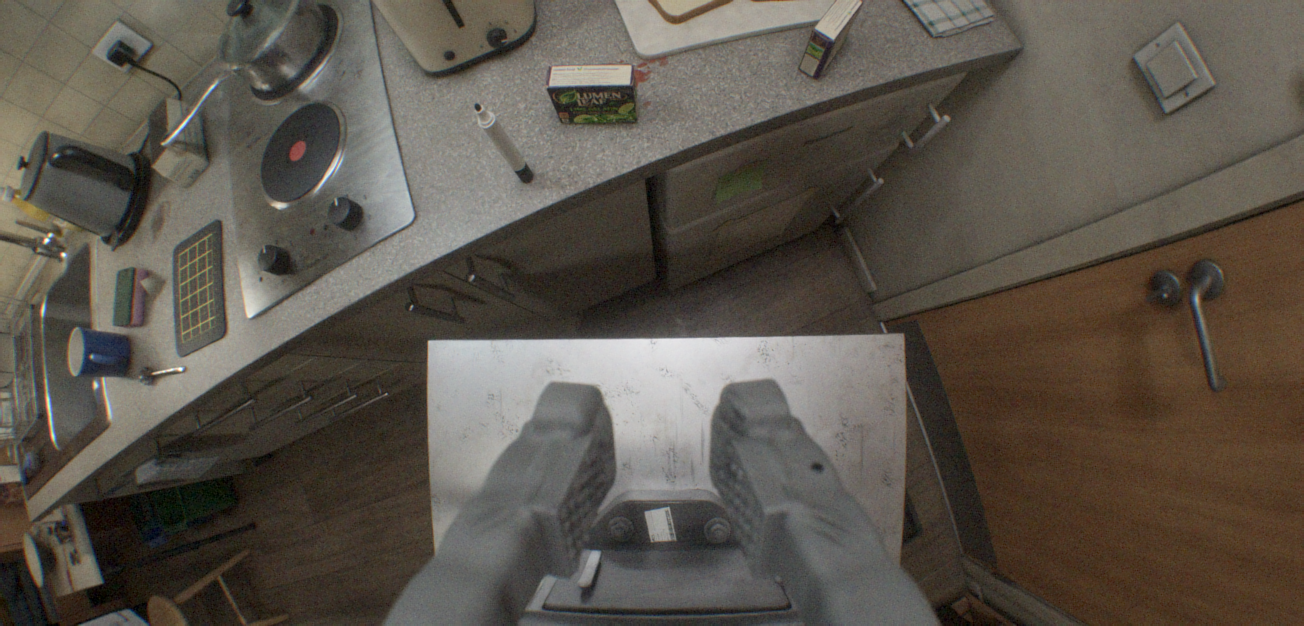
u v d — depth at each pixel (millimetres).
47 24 238
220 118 520
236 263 487
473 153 485
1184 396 395
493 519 81
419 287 604
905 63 480
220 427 734
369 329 661
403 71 505
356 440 1365
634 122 481
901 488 461
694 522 424
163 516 1083
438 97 497
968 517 1155
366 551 1321
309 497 1348
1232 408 311
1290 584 181
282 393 740
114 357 430
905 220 1010
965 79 630
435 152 488
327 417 1121
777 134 535
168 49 455
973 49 481
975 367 939
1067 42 407
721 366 485
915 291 1067
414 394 1375
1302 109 136
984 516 1061
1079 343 599
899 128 677
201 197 504
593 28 499
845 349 482
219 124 518
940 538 1257
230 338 475
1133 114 360
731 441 102
